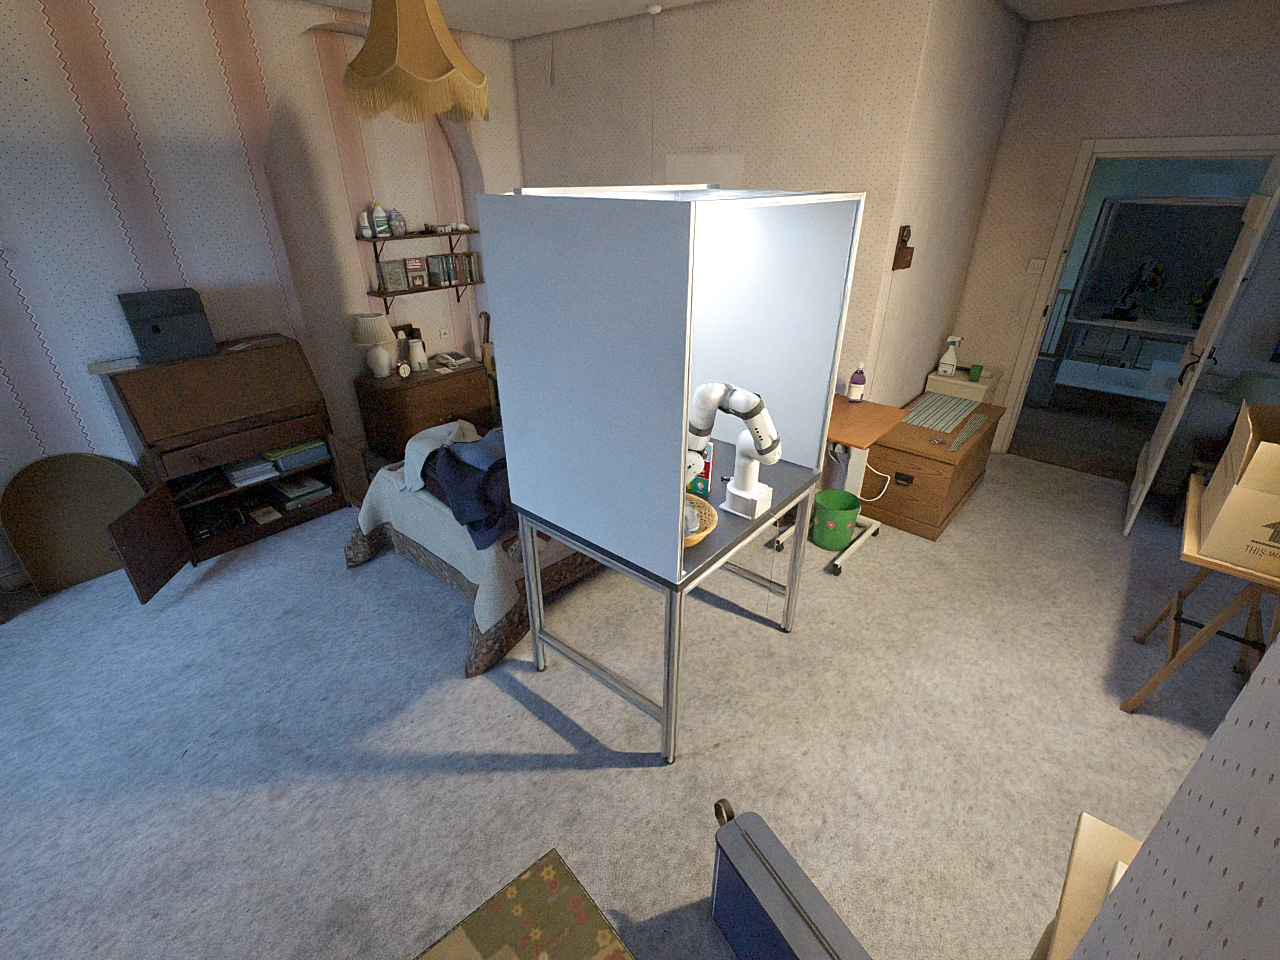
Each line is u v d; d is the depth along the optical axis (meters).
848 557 3.077
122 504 3.075
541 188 1.579
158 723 2.218
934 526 3.301
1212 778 0.423
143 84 2.741
